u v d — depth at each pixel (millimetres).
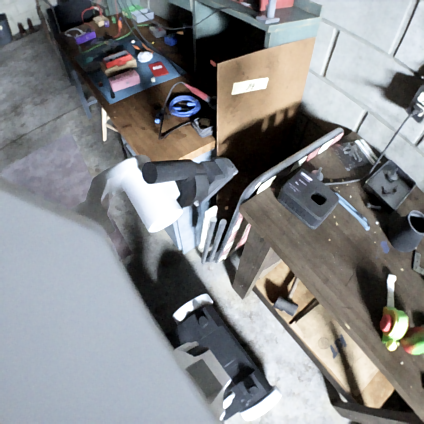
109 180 414
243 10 708
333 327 1050
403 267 629
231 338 1084
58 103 2212
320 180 761
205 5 881
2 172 1769
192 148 880
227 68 683
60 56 2062
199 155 907
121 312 68
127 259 1459
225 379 606
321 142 785
